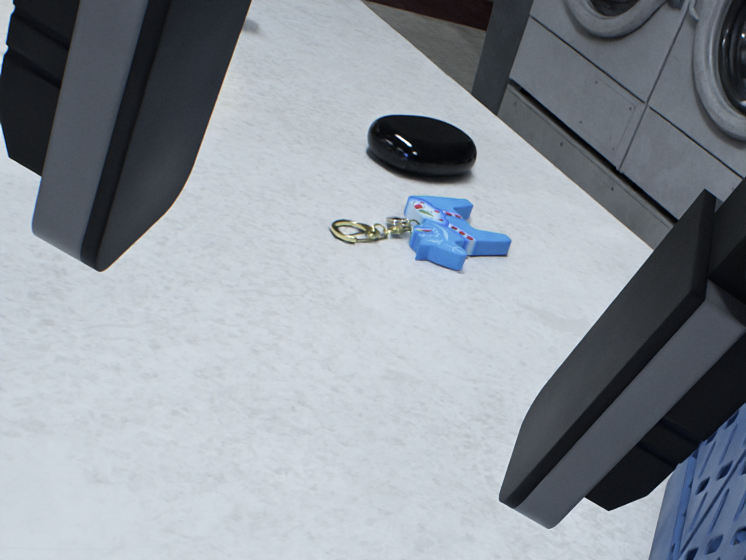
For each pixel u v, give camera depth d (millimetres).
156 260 416
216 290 416
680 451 104
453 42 4250
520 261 562
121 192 91
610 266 609
